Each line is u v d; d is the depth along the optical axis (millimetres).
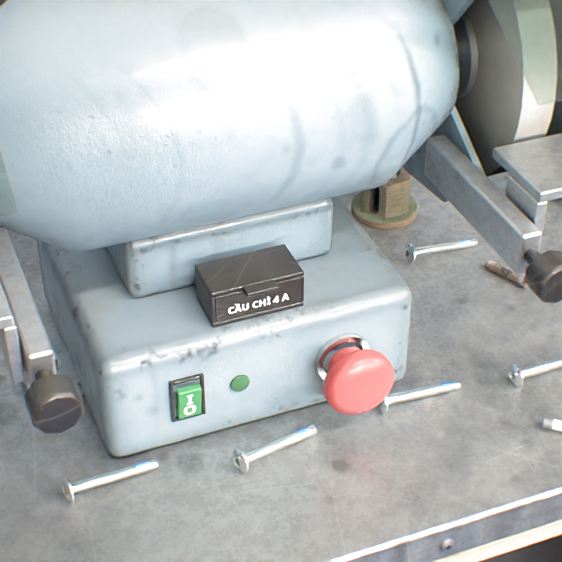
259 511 633
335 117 605
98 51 567
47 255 708
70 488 630
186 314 651
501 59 644
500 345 740
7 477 652
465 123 698
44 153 566
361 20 604
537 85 578
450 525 627
